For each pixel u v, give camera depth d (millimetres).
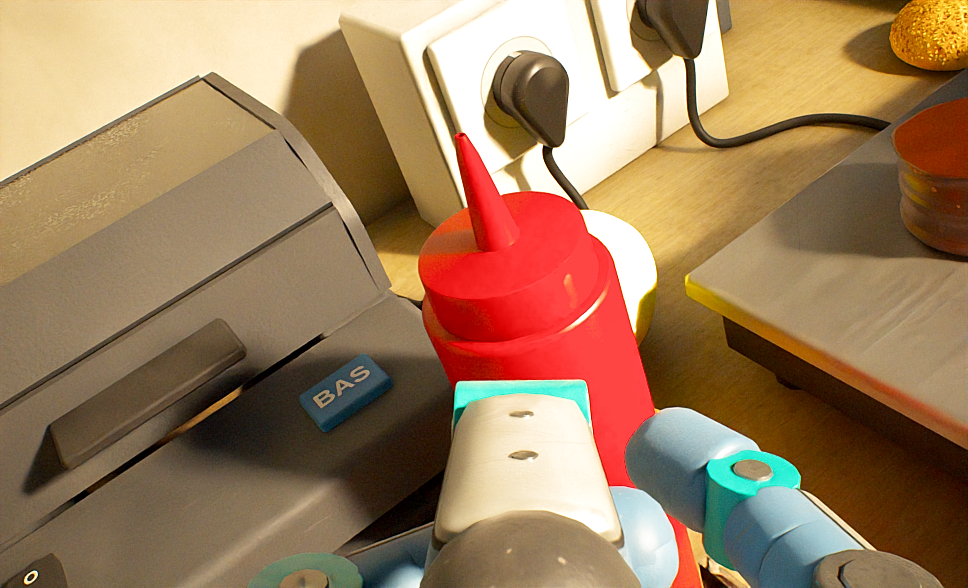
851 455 357
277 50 534
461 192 503
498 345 224
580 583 54
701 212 507
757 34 646
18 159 481
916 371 302
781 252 368
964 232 328
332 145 579
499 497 65
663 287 468
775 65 605
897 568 108
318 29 543
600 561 56
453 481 70
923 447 321
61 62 474
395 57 461
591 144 539
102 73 487
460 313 224
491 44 463
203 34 508
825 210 380
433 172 514
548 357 224
